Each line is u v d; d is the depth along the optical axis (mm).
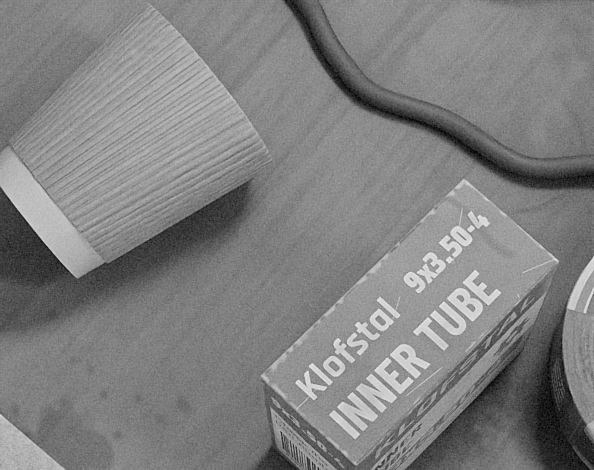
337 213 799
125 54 732
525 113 817
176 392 768
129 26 742
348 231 796
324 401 636
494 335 664
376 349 643
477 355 666
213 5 844
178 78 719
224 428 761
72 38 839
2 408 767
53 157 726
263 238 795
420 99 821
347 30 836
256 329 778
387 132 814
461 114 817
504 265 655
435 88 823
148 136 721
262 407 764
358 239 794
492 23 836
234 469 754
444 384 652
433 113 806
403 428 653
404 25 836
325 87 824
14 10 846
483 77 825
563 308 778
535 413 760
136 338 778
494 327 646
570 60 827
